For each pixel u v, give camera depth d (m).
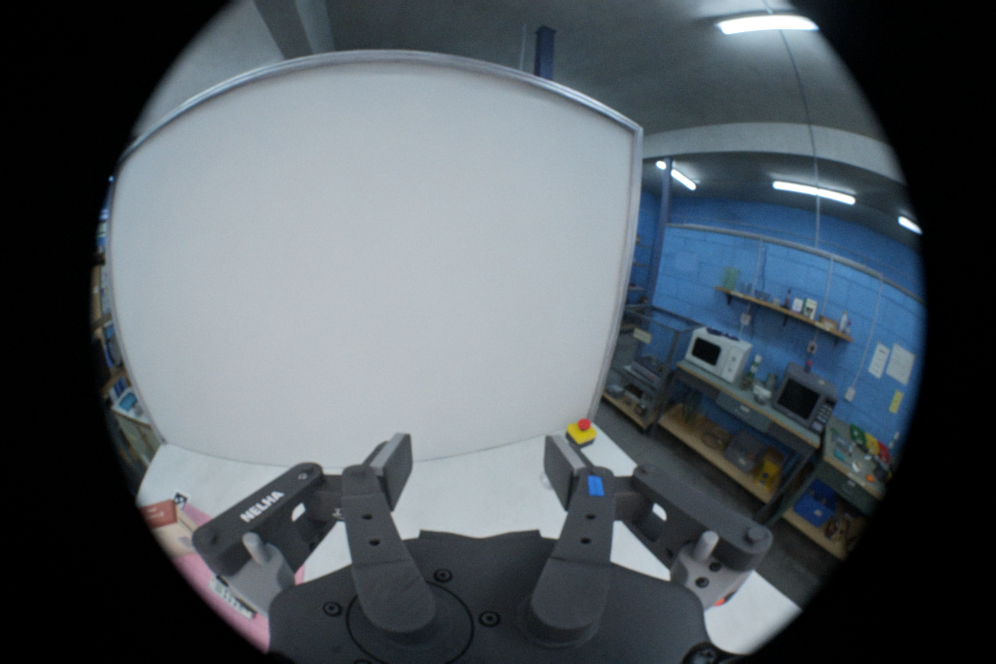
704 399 1.755
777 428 0.807
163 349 0.180
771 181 1.646
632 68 1.009
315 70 0.212
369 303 0.410
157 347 0.164
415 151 0.357
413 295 0.440
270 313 0.329
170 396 0.195
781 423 0.780
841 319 0.592
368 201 0.356
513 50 1.047
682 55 0.688
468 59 0.304
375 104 0.296
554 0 0.550
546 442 0.112
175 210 0.146
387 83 0.286
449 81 0.327
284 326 0.349
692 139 1.534
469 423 0.586
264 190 0.261
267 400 0.359
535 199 0.473
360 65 0.248
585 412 0.764
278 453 0.392
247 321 0.308
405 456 0.095
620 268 0.624
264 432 0.366
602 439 0.693
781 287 1.108
